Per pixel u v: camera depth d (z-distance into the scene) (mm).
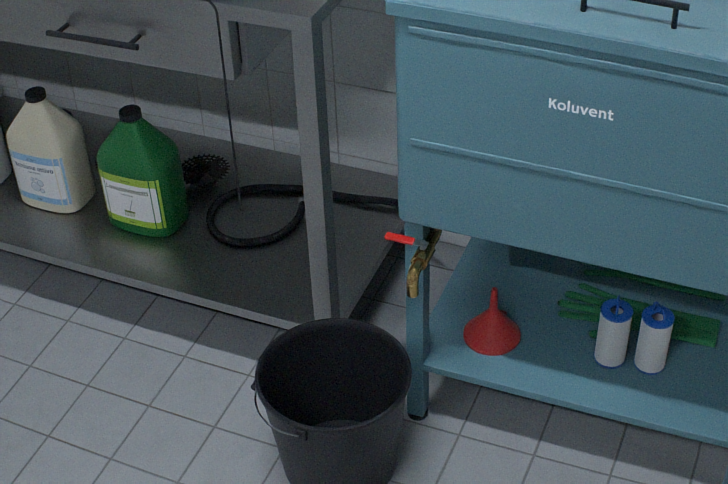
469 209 1897
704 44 1568
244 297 2341
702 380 2126
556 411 2307
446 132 1818
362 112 2602
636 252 1812
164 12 1903
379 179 2643
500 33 1658
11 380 2429
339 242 2469
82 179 2570
